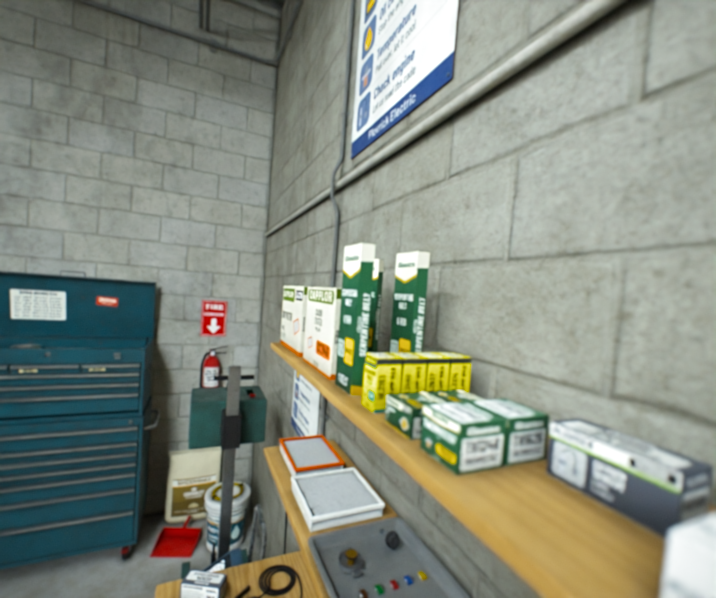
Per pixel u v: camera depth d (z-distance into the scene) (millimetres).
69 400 2196
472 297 752
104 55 2577
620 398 485
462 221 794
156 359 2839
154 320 2767
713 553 208
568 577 268
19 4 2371
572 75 572
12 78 2379
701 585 212
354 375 695
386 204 1132
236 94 2959
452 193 831
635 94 488
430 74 929
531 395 610
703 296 410
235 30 2925
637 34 489
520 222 650
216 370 2912
